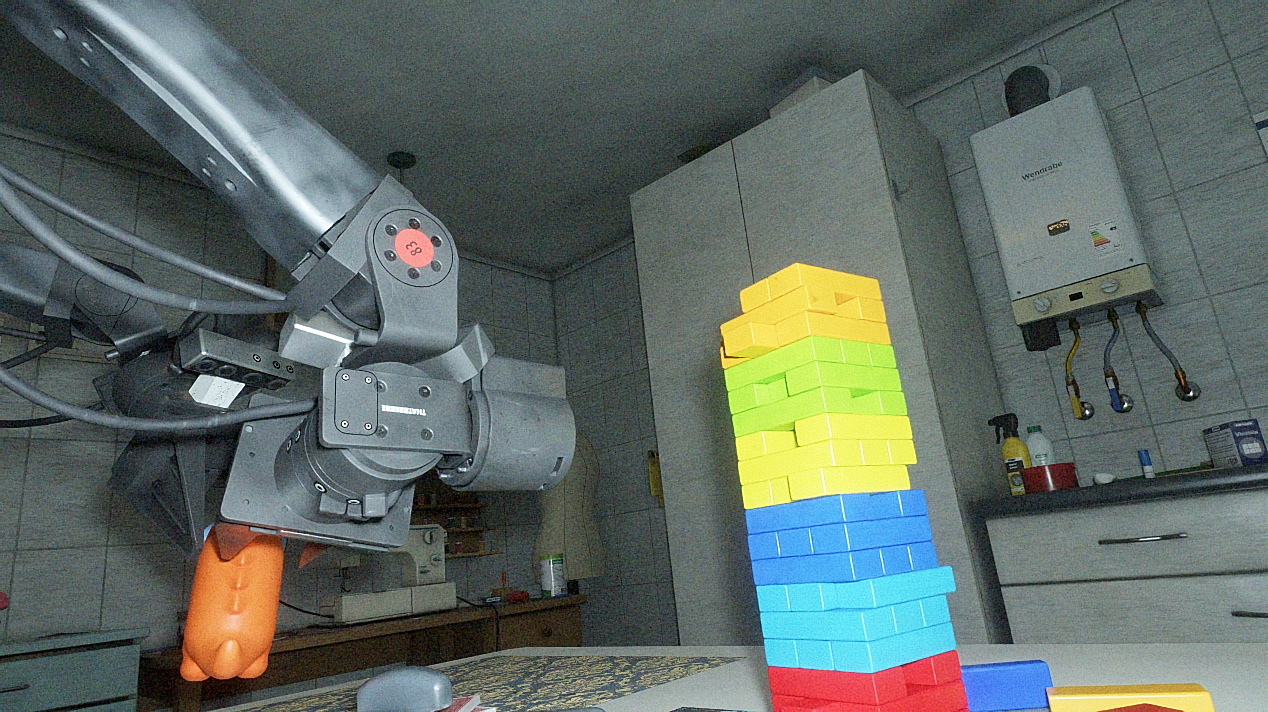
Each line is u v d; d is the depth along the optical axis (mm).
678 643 2897
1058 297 1954
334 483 360
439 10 1921
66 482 2056
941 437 1746
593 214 3139
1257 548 1382
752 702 548
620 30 2066
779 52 2233
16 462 1987
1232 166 1902
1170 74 2023
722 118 2543
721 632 2091
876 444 415
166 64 323
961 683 398
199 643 474
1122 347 2015
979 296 2291
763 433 436
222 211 2579
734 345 430
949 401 1839
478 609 2323
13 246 581
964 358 2025
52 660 1591
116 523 2117
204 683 2117
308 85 2149
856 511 389
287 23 1908
